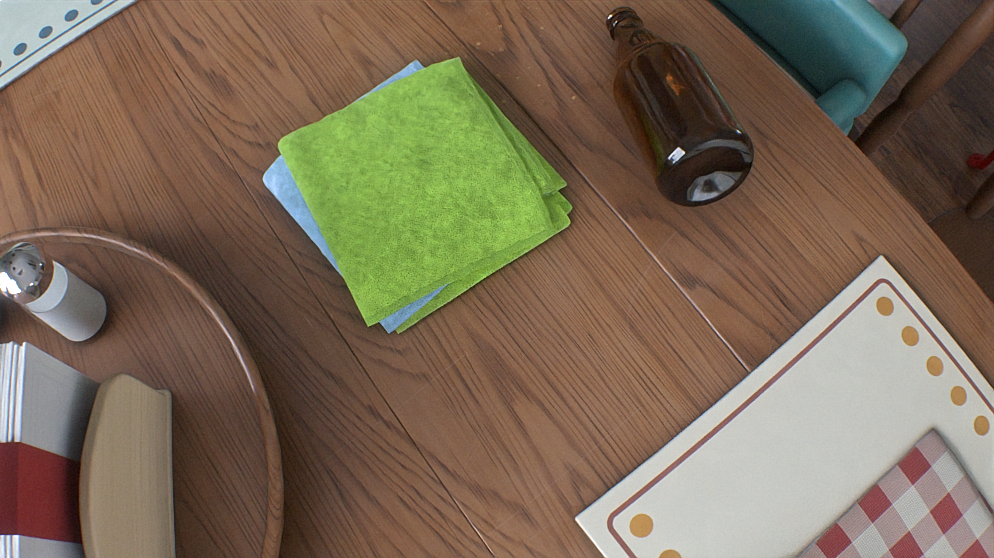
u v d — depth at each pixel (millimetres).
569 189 514
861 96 721
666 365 465
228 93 550
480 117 507
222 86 552
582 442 447
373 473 440
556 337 473
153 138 535
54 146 535
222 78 555
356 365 467
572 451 445
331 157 496
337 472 441
